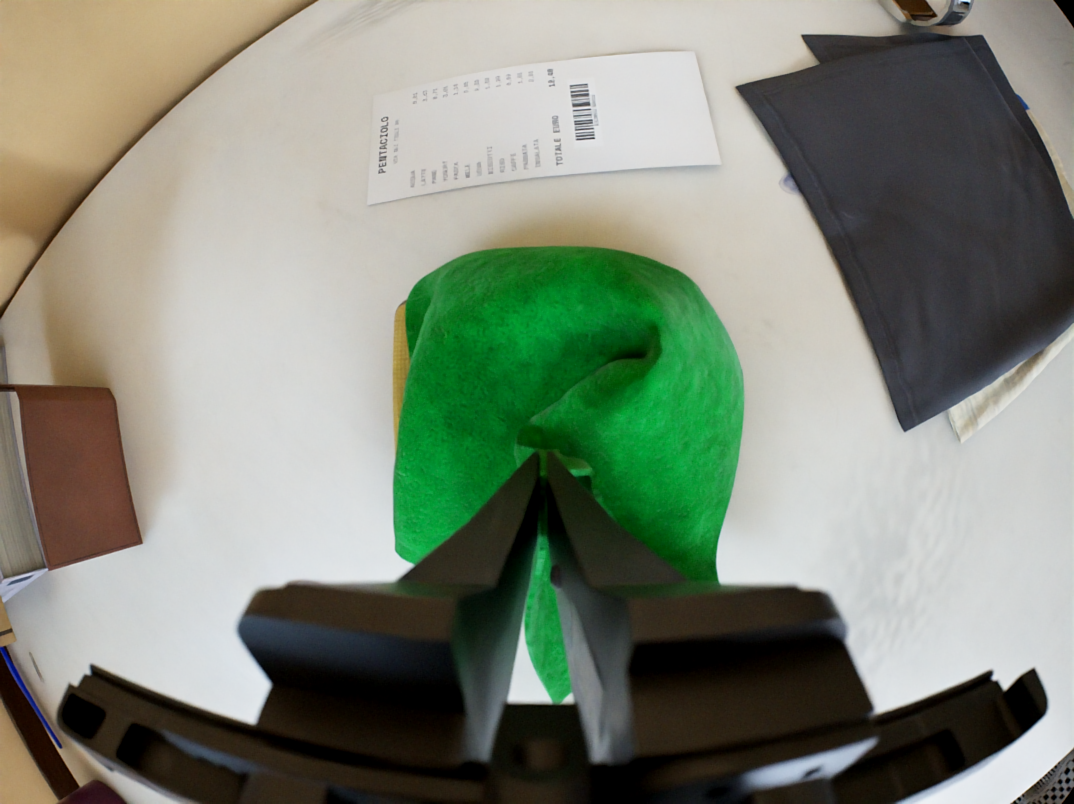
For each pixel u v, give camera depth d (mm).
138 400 200
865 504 150
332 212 180
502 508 95
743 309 157
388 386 177
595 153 163
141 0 129
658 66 157
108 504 185
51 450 155
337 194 180
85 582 215
